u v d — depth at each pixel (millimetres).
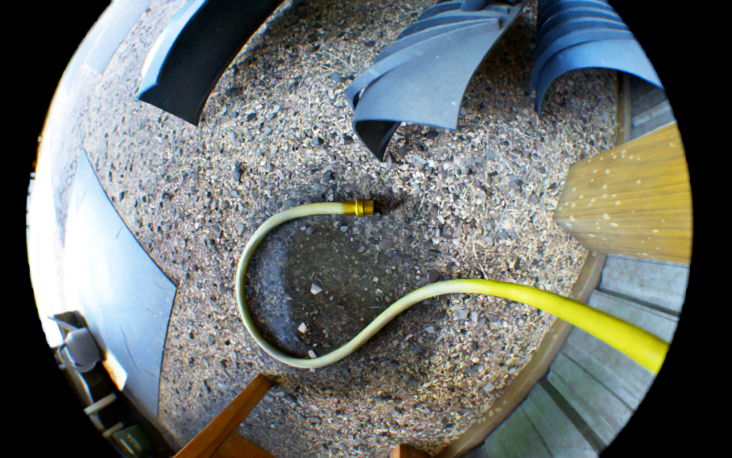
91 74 710
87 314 628
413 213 457
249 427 500
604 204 261
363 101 292
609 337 102
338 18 482
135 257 550
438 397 447
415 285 454
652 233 165
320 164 482
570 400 267
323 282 475
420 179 459
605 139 390
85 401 493
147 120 551
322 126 482
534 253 426
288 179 490
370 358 463
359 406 468
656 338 53
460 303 447
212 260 512
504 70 435
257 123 501
